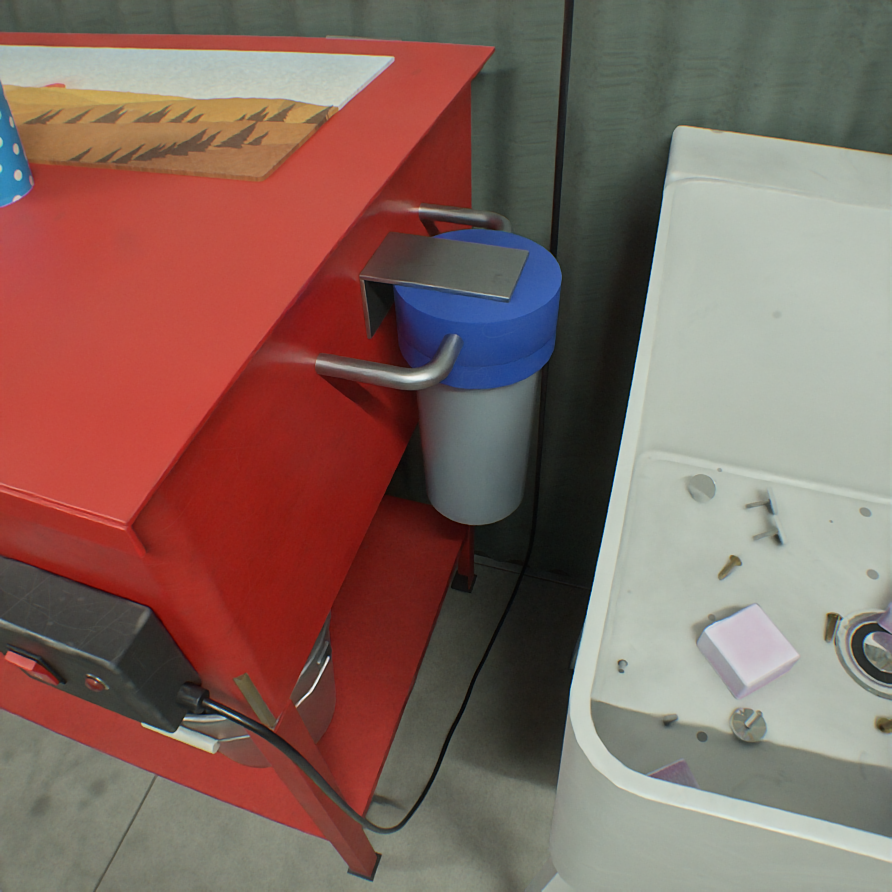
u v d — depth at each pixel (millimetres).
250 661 429
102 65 636
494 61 665
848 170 559
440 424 1080
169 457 281
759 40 571
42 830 990
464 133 642
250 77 581
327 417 472
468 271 469
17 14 764
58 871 951
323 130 500
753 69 589
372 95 546
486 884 933
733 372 658
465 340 448
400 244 496
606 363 895
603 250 781
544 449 1040
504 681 1148
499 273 467
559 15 616
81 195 449
